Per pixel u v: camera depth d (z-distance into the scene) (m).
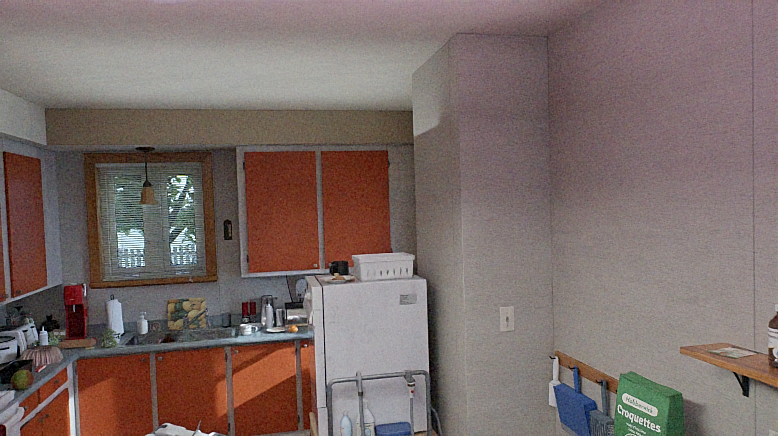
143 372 3.956
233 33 2.380
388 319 2.759
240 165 4.297
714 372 1.678
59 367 3.484
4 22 2.160
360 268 2.799
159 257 4.510
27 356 3.516
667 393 1.703
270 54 2.721
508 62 2.527
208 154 4.524
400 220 4.588
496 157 2.528
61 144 3.928
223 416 4.086
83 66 2.833
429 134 2.932
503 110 2.529
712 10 1.632
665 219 1.857
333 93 3.703
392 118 4.444
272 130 4.242
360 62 2.927
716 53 1.624
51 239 4.144
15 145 3.606
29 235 3.718
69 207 4.327
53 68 2.854
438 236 2.848
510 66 2.530
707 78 1.660
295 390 4.196
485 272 2.532
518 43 2.535
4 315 4.219
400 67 3.061
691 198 1.741
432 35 2.498
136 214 4.465
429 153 2.945
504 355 2.565
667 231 1.850
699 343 1.732
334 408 2.712
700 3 1.675
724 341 1.637
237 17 2.184
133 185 4.451
